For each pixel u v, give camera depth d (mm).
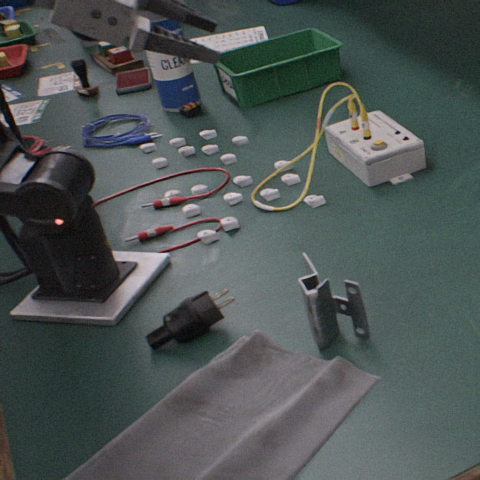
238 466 731
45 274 969
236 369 846
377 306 924
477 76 1449
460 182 1141
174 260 1040
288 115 1382
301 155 1196
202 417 800
